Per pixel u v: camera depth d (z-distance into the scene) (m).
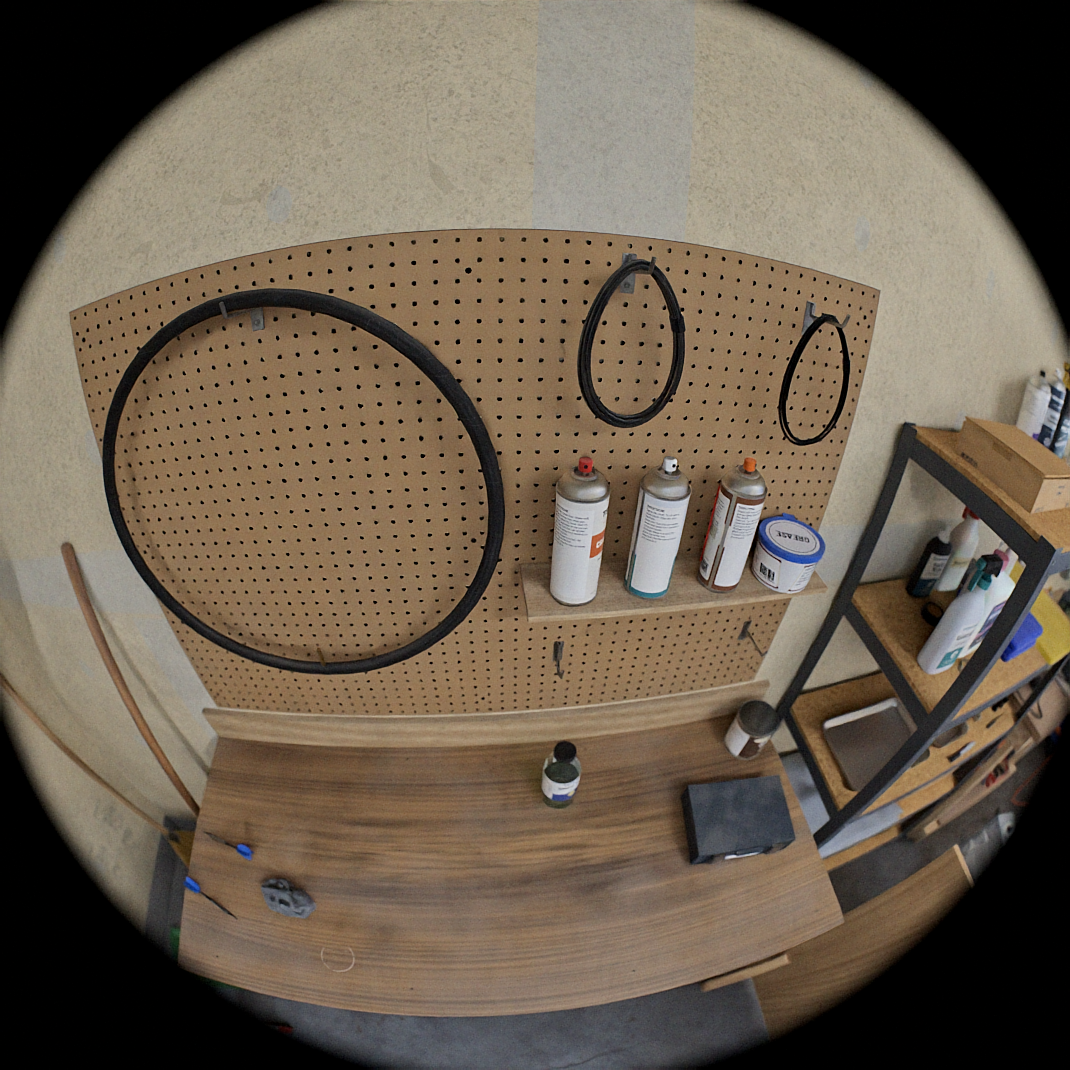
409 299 0.542
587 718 1.051
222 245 0.474
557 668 0.903
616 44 0.387
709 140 0.472
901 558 0.948
